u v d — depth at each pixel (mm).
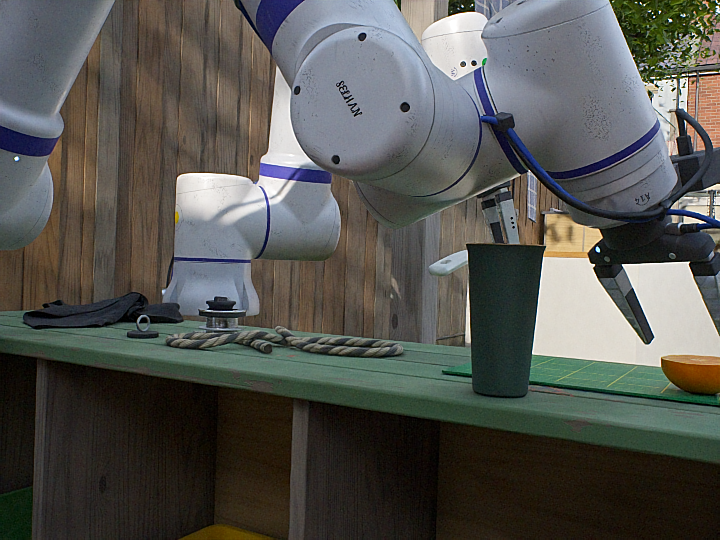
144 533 1101
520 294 636
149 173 2456
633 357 2180
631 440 554
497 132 575
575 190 595
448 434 1020
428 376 753
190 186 1411
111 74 2292
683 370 667
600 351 2279
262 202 1461
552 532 945
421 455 976
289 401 1161
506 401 629
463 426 1009
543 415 589
